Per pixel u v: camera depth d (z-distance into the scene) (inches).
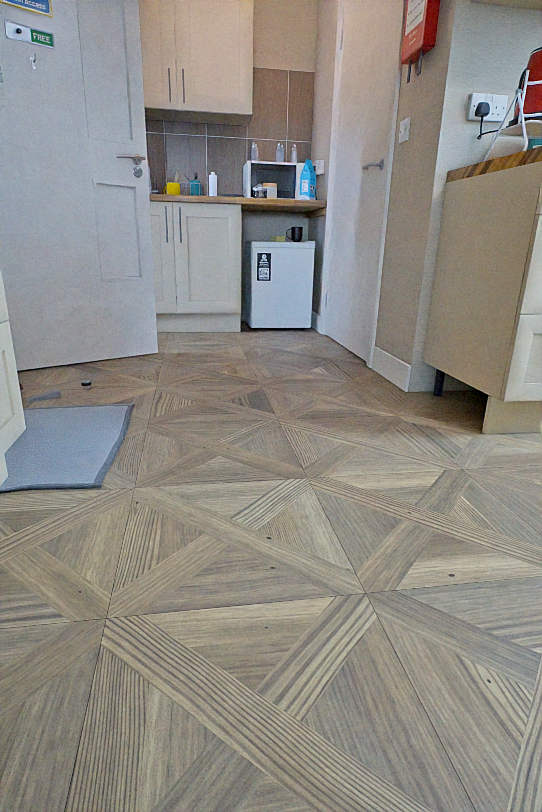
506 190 60.10
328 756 24.04
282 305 137.73
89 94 86.63
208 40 120.72
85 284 94.41
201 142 138.77
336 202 122.15
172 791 22.35
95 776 22.90
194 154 139.50
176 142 137.75
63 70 82.54
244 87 125.11
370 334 99.95
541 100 59.89
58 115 83.87
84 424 65.74
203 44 120.83
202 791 22.38
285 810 21.71
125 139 91.81
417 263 79.92
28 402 74.68
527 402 65.75
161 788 22.46
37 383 84.52
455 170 71.31
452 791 22.63
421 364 83.54
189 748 24.26
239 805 21.86
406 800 22.21
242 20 120.26
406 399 80.59
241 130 139.40
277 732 25.16
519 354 60.20
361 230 105.24
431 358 80.24
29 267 87.44
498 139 73.17
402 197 84.68
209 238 126.59
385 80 90.29
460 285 70.97
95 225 92.61
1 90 77.97
